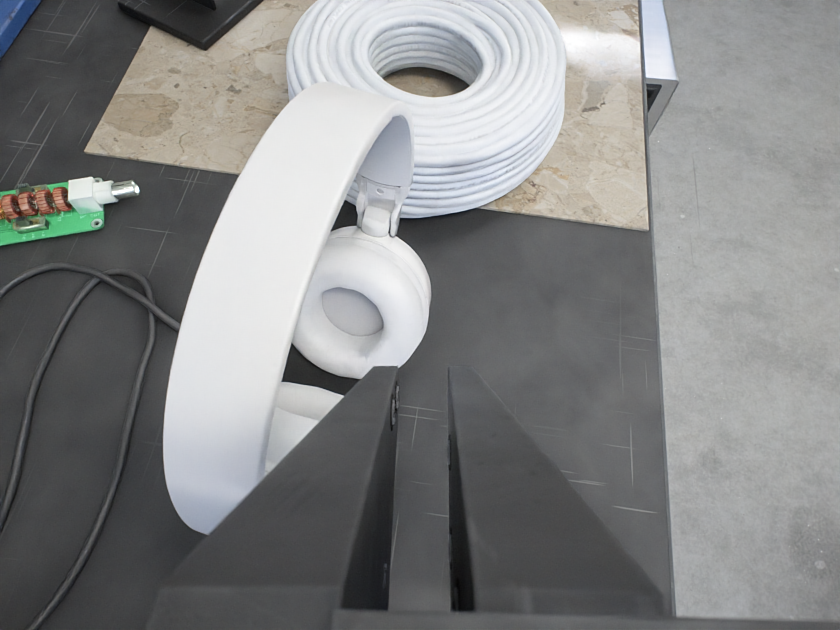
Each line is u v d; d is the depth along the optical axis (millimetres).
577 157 377
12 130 370
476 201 331
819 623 52
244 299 134
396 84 400
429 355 311
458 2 358
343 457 91
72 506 269
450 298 327
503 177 329
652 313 328
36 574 256
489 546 66
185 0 418
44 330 308
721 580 1060
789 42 1754
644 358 315
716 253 1391
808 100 1643
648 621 52
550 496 78
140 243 336
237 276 135
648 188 370
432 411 297
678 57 1704
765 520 1112
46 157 361
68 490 272
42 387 294
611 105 399
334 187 143
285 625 56
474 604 58
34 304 315
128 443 281
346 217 350
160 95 386
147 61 400
